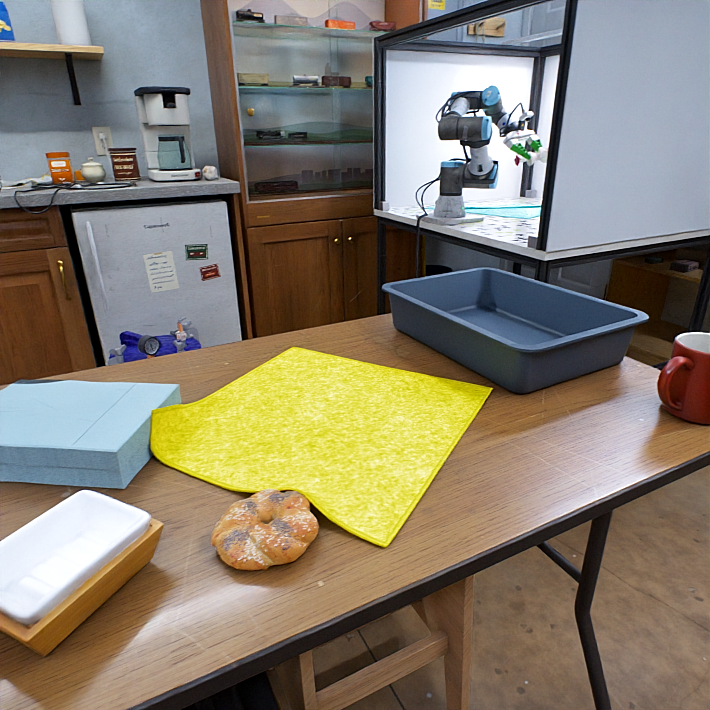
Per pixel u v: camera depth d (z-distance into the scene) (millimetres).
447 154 2472
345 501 519
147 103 1940
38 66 2060
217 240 2034
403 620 1247
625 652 1162
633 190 1583
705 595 1299
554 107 1393
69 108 2152
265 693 698
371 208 2534
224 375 800
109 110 2218
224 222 2023
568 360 736
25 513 514
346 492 532
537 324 964
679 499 1634
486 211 2257
